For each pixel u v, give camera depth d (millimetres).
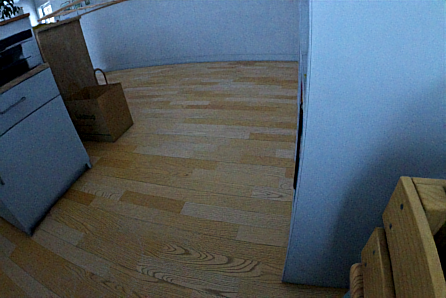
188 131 1367
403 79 237
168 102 1760
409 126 268
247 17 2210
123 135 1426
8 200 695
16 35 665
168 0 2277
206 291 624
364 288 173
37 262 706
